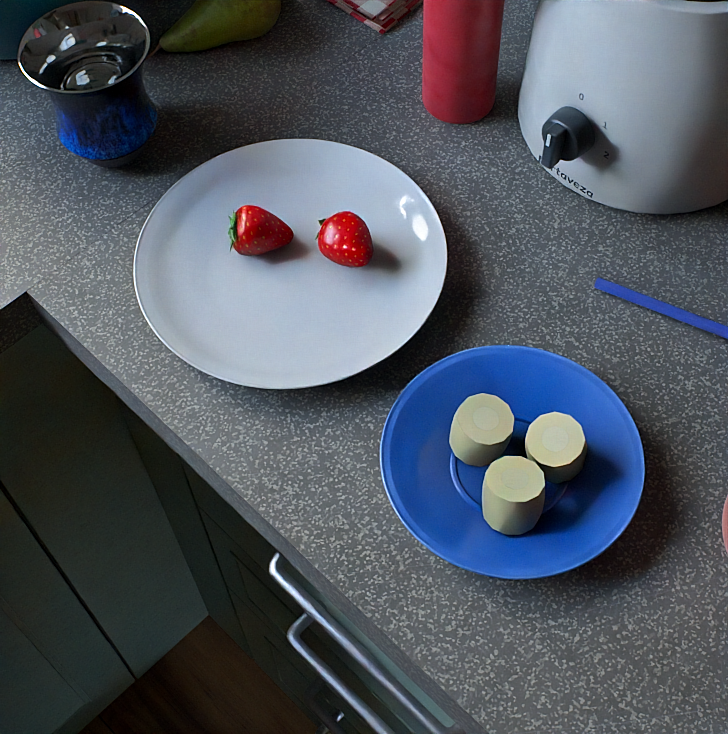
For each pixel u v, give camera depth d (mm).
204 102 813
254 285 719
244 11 800
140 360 698
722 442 660
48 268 737
